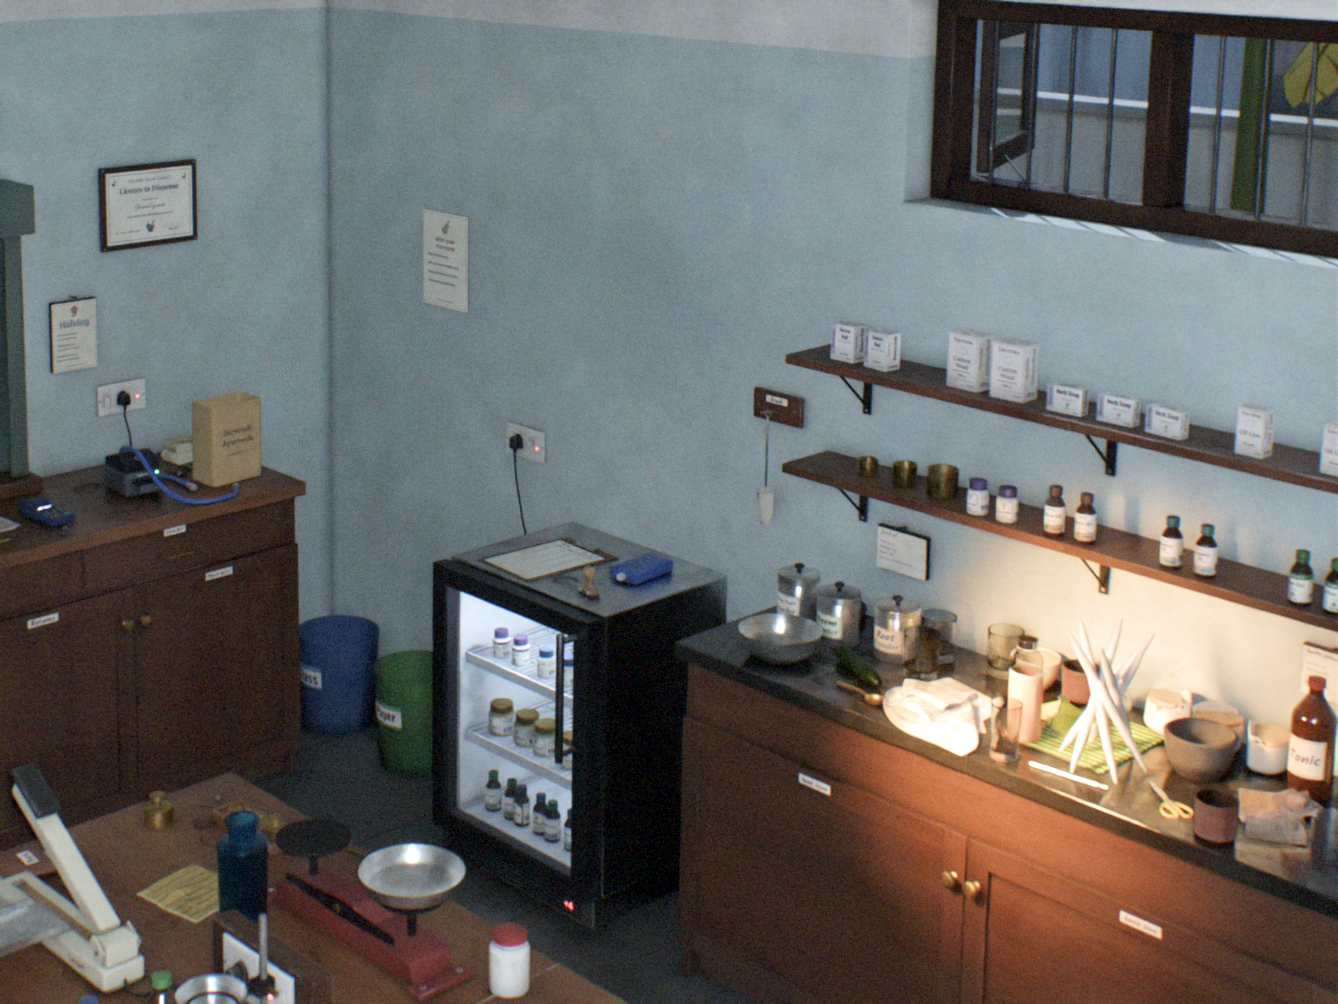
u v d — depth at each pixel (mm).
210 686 5817
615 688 5073
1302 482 3951
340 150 6472
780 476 5211
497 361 6003
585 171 5634
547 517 5909
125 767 5643
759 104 5131
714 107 5247
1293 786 4051
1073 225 4511
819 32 4961
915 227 4806
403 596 6473
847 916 4553
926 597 4899
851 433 5019
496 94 5880
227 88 6232
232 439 5902
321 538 6714
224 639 5829
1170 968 3939
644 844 5226
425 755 6055
